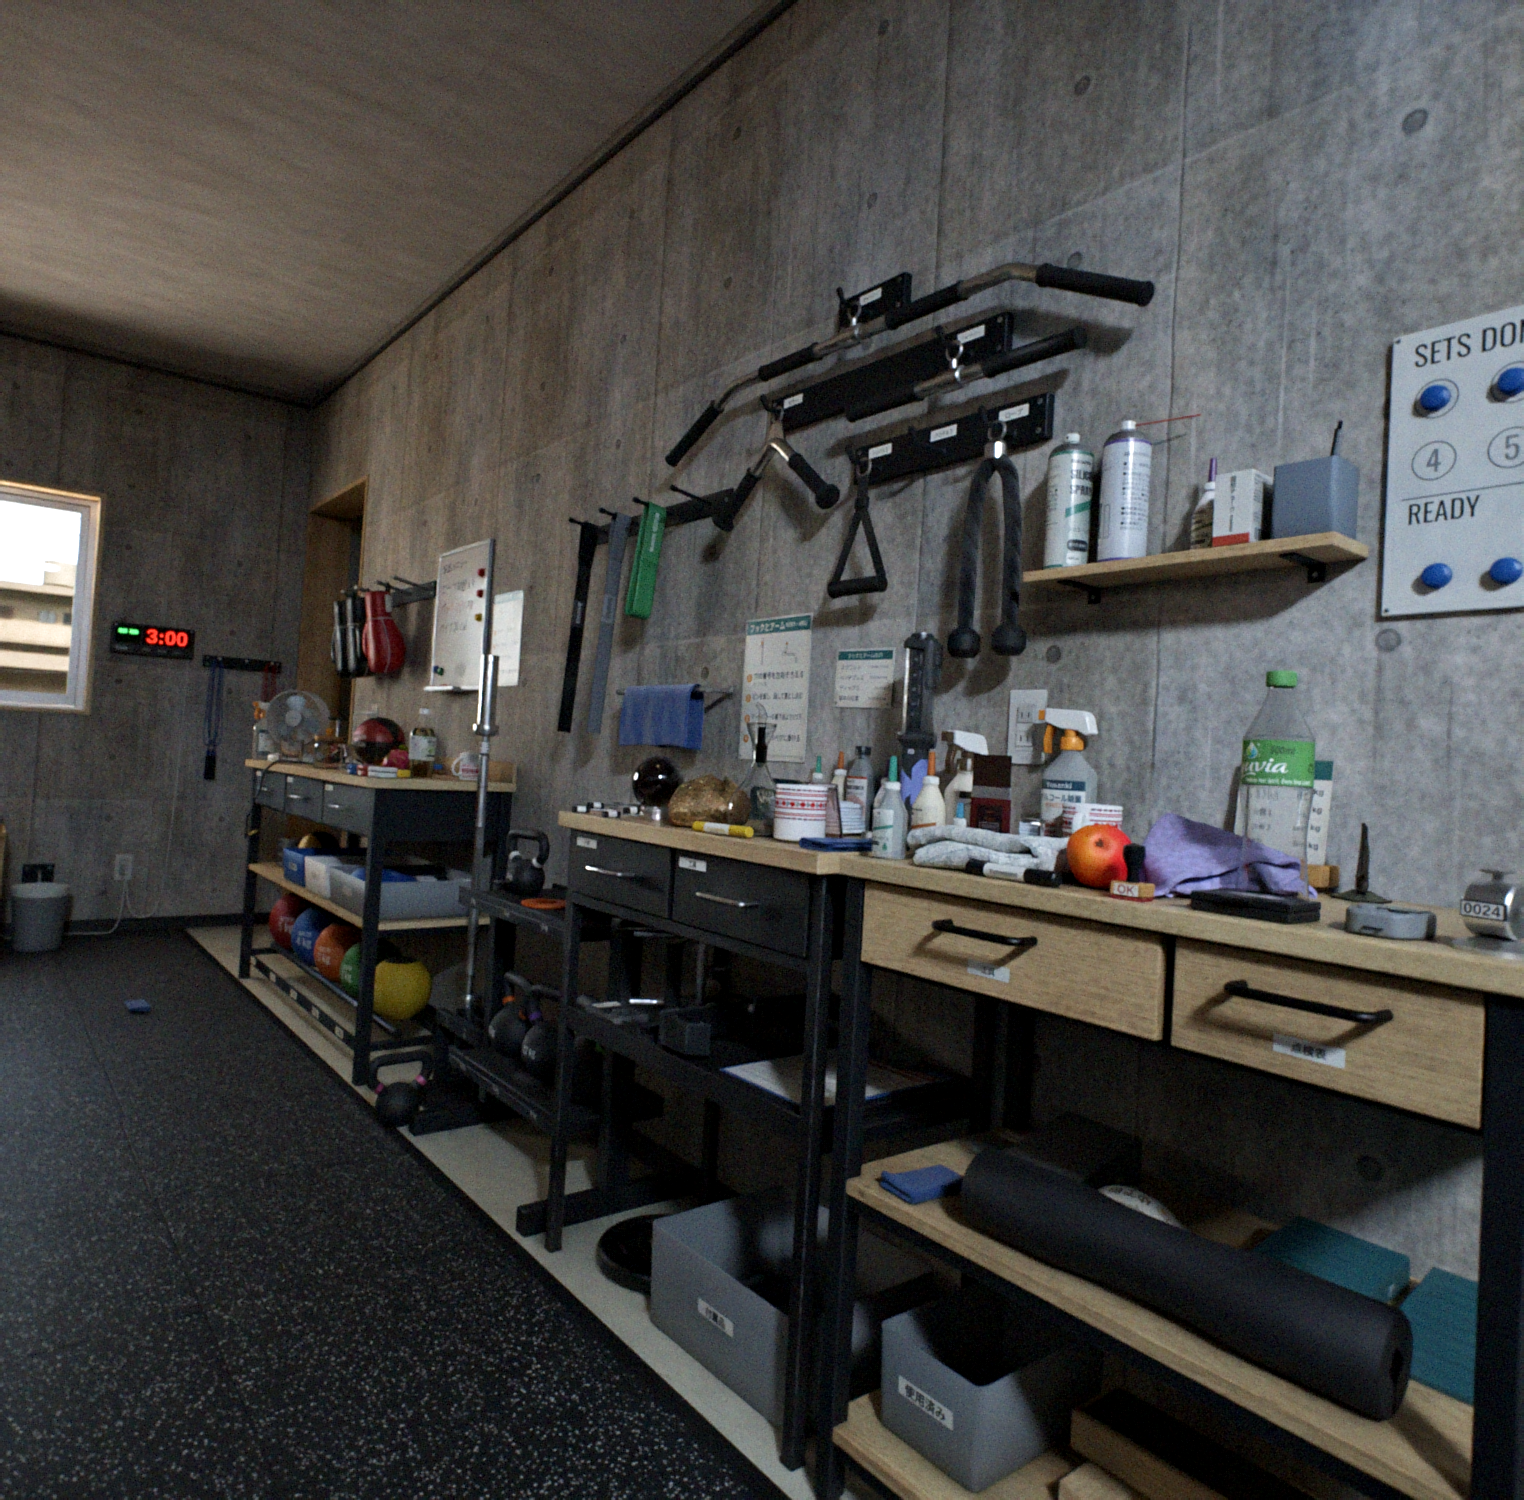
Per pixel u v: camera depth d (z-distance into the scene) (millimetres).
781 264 2227
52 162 3166
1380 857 1228
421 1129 2512
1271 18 1397
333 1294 1776
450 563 3612
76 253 3773
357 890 2969
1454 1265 1145
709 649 2352
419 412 3995
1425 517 1203
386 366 4356
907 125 1944
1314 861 1257
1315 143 1340
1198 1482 1142
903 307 1817
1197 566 1361
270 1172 2252
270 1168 2273
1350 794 1259
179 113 2875
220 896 5032
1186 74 1493
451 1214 2103
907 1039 1804
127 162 3142
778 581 2167
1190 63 1488
